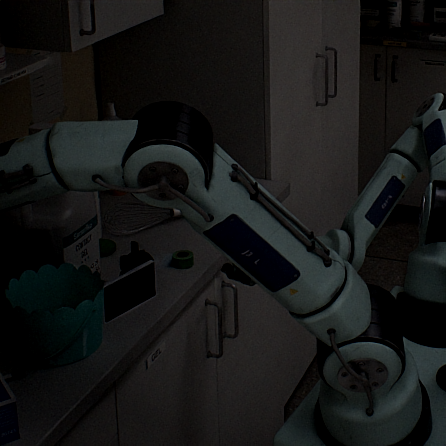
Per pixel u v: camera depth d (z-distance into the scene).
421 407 1.373
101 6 2.322
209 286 2.262
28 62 2.137
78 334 1.789
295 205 2.943
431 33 4.447
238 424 2.529
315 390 1.497
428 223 1.660
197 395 2.252
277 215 1.155
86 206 2.029
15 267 1.996
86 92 2.776
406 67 4.362
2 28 2.259
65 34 2.209
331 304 1.217
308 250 1.186
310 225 3.108
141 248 2.276
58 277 1.931
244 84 2.662
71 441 1.726
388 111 4.446
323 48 3.071
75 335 1.784
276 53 2.665
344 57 3.307
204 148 1.095
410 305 1.648
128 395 1.920
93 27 2.229
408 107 4.410
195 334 2.209
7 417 1.568
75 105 2.727
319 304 1.206
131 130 1.093
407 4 4.588
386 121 4.463
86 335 1.809
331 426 1.347
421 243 1.684
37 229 1.954
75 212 1.991
